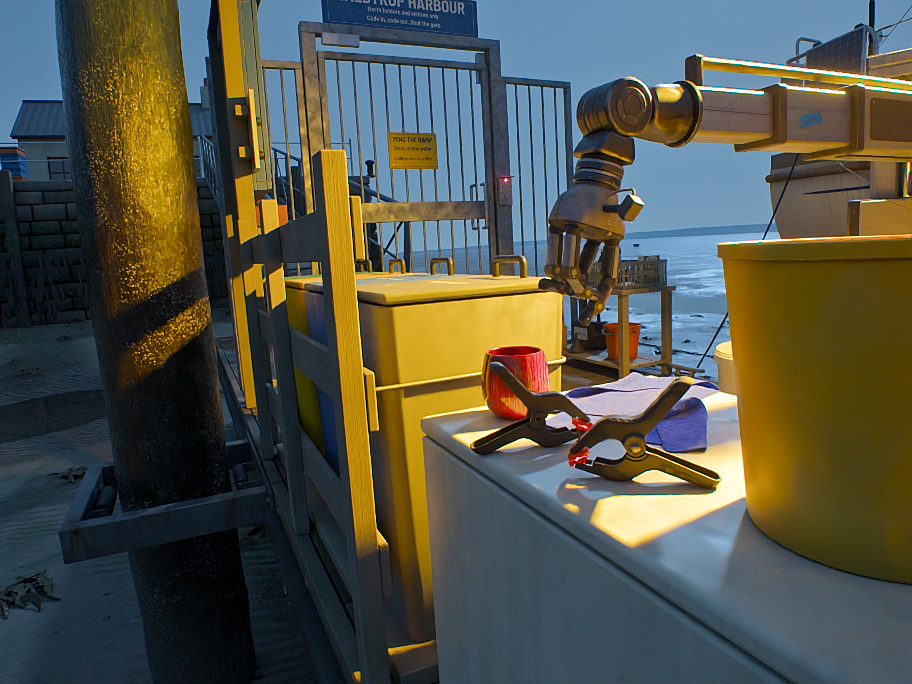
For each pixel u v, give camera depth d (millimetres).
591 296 726
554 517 600
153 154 2014
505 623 735
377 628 1014
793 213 3467
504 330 1102
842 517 427
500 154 3865
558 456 726
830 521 434
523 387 740
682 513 554
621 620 516
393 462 1064
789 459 454
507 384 734
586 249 759
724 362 2101
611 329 3476
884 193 1170
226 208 3041
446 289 1040
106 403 2140
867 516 415
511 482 678
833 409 414
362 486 973
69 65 1930
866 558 422
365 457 969
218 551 2287
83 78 1917
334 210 901
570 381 3416
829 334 404
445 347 1056
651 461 619
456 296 1048
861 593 408
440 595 946
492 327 1090
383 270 3660
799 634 372
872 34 2833
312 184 3405
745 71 786
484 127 3827
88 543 1918
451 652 931
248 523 2135
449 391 1073
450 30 3651
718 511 553
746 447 512
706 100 735
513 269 4029
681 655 450
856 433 406
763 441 479
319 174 895
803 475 445
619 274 3386
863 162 2884
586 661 575
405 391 1036
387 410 1046
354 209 914
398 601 1173
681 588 444
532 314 1122
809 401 427
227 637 2330
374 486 1205
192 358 2169
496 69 3783
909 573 409
